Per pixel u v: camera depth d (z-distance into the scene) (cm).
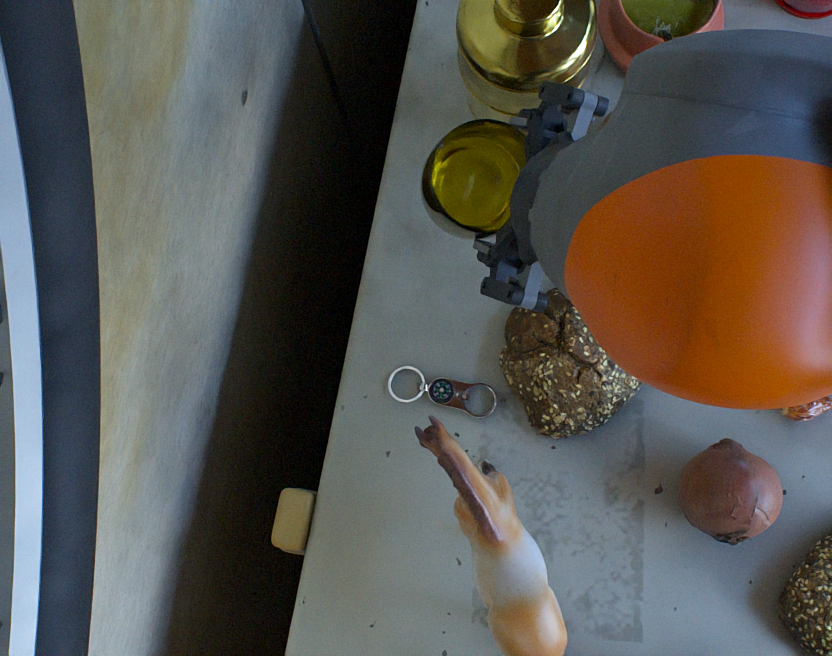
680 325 47.4
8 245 37.4
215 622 120.2
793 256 47.0
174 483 95.5
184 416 95.0
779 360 47.3
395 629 91.5
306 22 113.7
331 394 171.7
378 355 95.8
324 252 145.4
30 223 37.9
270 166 109.3
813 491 92.1
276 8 101.4
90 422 43.3
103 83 66.2
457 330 95.9
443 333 95.9
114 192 70.8
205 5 81.9
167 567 97.9
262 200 108.5
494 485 81.9
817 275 47.2
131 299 77.2
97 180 67.8
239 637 134.4
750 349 47.0
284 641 168.3
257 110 101.0
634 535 92.0
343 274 163.3
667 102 50.1
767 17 99.8
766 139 48.4
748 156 48.1
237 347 108.9
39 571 42.9
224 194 95.3
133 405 81.5
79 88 37.4
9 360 39.4
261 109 102.3
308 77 118.9
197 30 81.1
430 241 97.4
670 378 48.9
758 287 46.7
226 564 120.6
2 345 39.1
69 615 44.3
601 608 91.1
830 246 47.8
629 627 90.7
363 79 151.6
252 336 114.2
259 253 111.0
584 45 80.3
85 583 44.9
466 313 96.1
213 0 83.5
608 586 91.4
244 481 122.2
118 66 67.9
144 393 83.5
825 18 99.6
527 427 94.1
